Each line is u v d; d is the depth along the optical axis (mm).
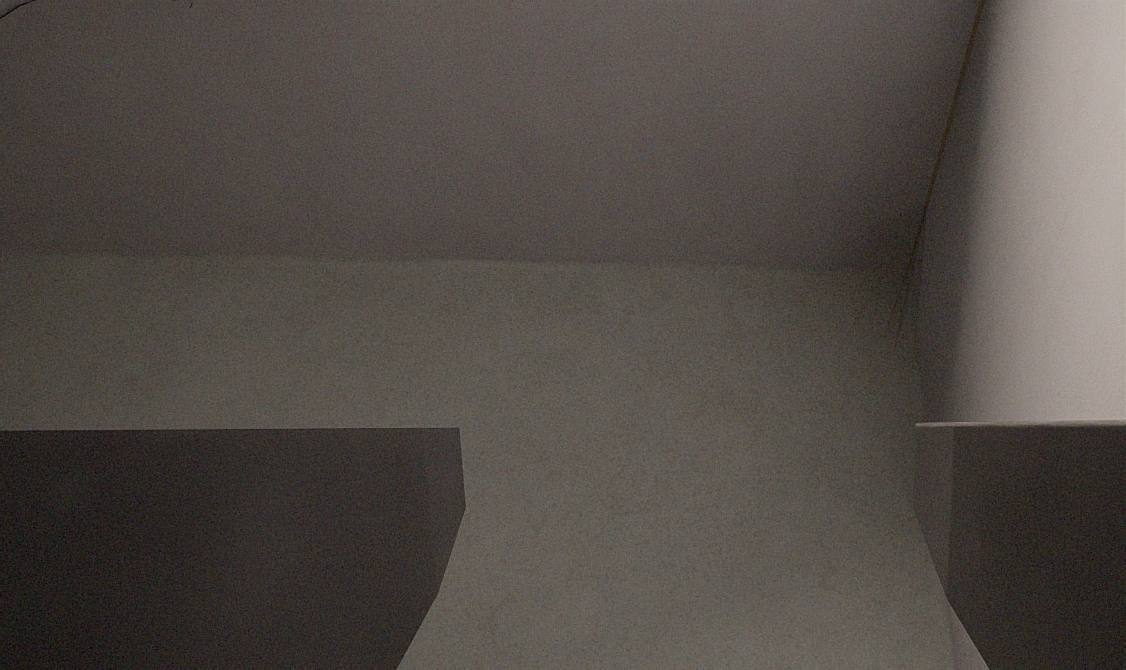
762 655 1488
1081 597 72
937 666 1452
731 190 1737
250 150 1786
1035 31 1141
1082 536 71
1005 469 83
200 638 64
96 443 55
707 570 1573
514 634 1546
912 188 1685
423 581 99
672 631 1523
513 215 1856
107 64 1650
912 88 1510
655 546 1605
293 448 75
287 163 1804
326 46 1567
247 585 69
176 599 62
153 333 1975
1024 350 1148
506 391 1808
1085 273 962
